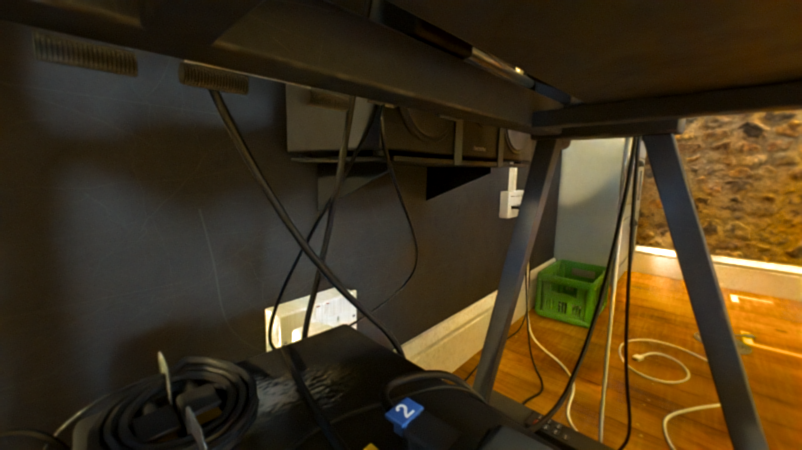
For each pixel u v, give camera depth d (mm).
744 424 346
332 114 402
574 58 199
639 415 763
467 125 482
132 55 151
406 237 739
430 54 240
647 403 804
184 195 408
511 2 135
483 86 294
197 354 438
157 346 403
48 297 329
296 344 289
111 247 361
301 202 531
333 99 226
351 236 617
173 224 402
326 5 178
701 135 1687
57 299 334
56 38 133
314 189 547
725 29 156
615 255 501
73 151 332
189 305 425
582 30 160
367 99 249
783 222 1529
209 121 420
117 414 189
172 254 405
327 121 410
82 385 355
